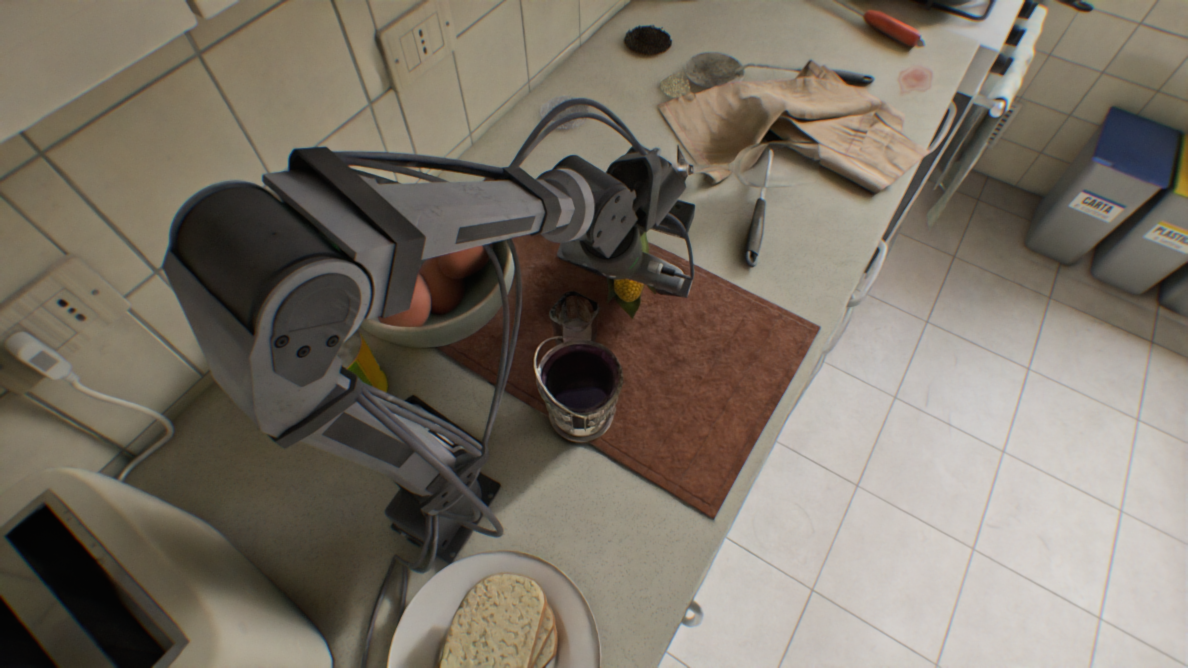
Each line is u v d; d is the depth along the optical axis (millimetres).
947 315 1876
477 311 648
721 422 706
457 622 553
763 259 834
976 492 1585
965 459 1633
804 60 1068
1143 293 1924
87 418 615
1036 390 1742
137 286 598
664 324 776
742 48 1085
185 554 466
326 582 615
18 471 578
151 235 585
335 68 676
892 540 1521
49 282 518
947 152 1479
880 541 1520
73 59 196
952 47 1093
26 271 506
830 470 1617
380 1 685
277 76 621
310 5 615
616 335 767
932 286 1933
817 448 1648
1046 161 2046
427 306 688
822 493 1583
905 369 1776
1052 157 2028
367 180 346
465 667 533
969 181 2179
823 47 1089
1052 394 1735
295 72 636
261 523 645
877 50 1085
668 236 855
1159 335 1841
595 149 946
